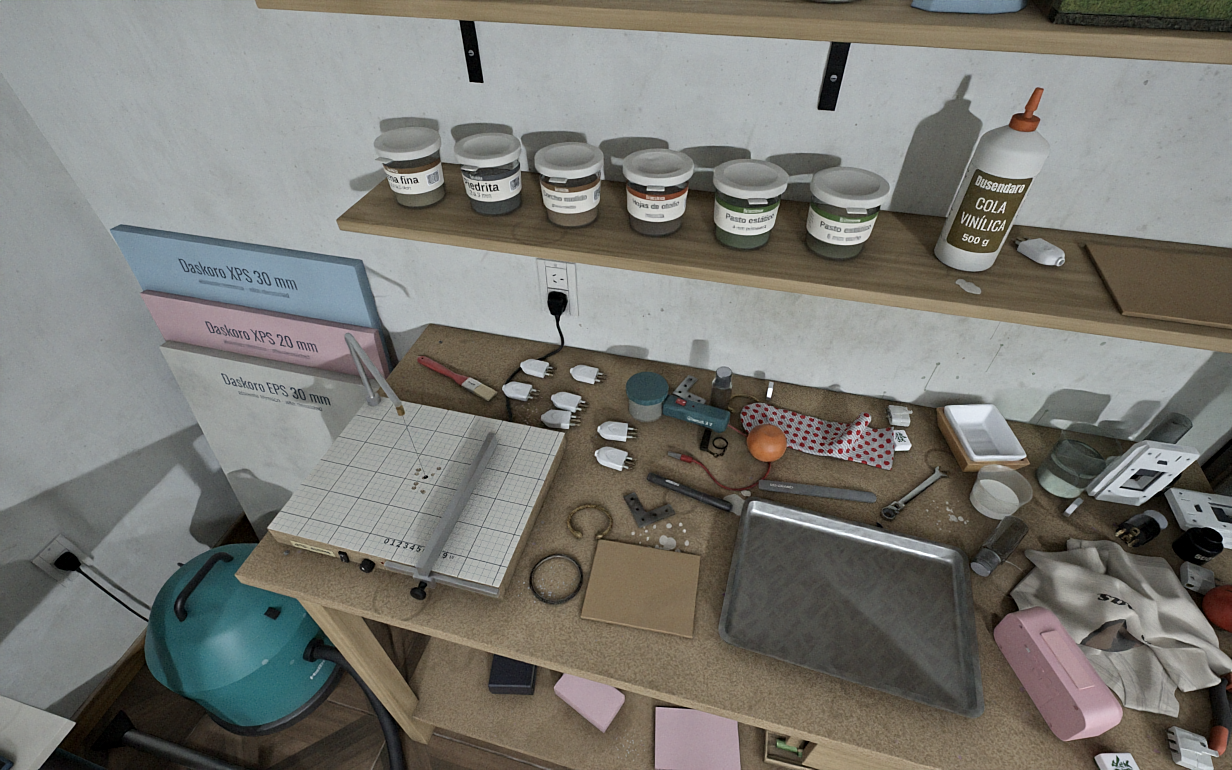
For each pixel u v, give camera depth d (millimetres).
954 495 937
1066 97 715
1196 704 717
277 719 1424
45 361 1265
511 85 879
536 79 864
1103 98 706
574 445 1020
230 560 1320
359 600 825
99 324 1358
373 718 1506
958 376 1019
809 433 1026
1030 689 722
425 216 863
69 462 1347
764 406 1066
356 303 1234
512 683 1334
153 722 1506
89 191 1269
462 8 619
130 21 970
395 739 1411
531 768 1424
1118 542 874
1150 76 681
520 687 1331
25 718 834
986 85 727
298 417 1433
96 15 979
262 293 1288
